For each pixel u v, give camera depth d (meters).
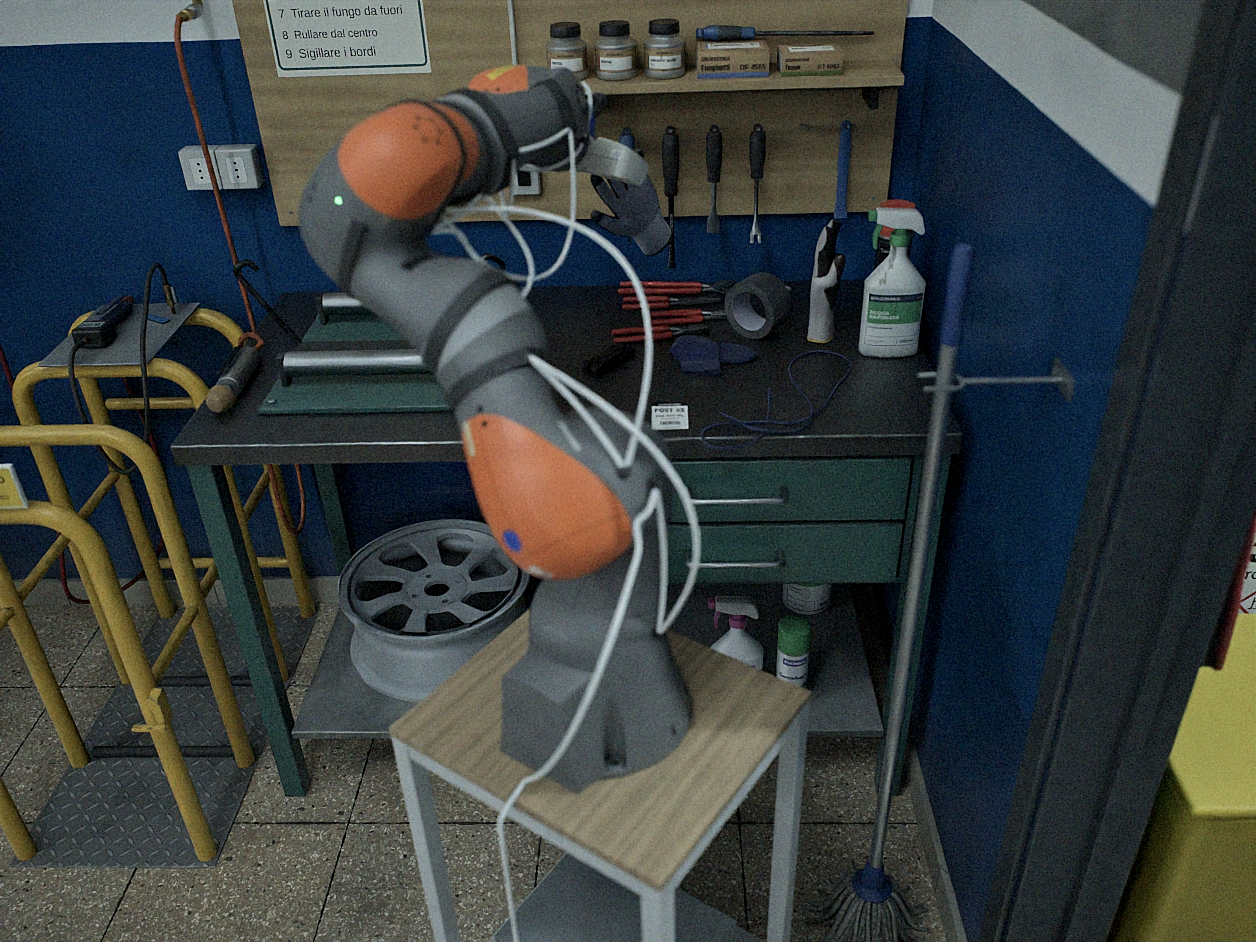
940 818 2.025
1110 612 1.284
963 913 1.874
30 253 2.320
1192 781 1.539
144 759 2.368
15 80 2.123
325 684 2.295
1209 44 0.969
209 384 2.483
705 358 1.954
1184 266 1.048
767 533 1.845
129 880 2.109
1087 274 1.286
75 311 2.392
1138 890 1.717
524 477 1.144
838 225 1.886
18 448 2.594
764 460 1.768
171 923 2.025
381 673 2.264
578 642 1.279
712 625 2.410
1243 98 0.961
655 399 1.855
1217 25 0.955
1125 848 1.513
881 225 1.841
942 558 1.983
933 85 2.000
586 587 1.295
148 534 2.652
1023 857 1.552
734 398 1.848
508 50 2.049
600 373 1.931
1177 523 1.212
